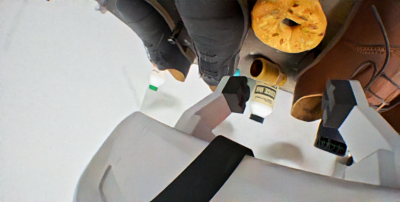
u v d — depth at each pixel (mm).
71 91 235
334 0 56
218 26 123
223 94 66
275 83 207
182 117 64
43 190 157
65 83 213
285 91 325
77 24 192
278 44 126
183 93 458
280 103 343
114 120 408
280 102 343
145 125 62
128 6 135
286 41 118
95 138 340
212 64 186
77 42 211
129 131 66
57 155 211
